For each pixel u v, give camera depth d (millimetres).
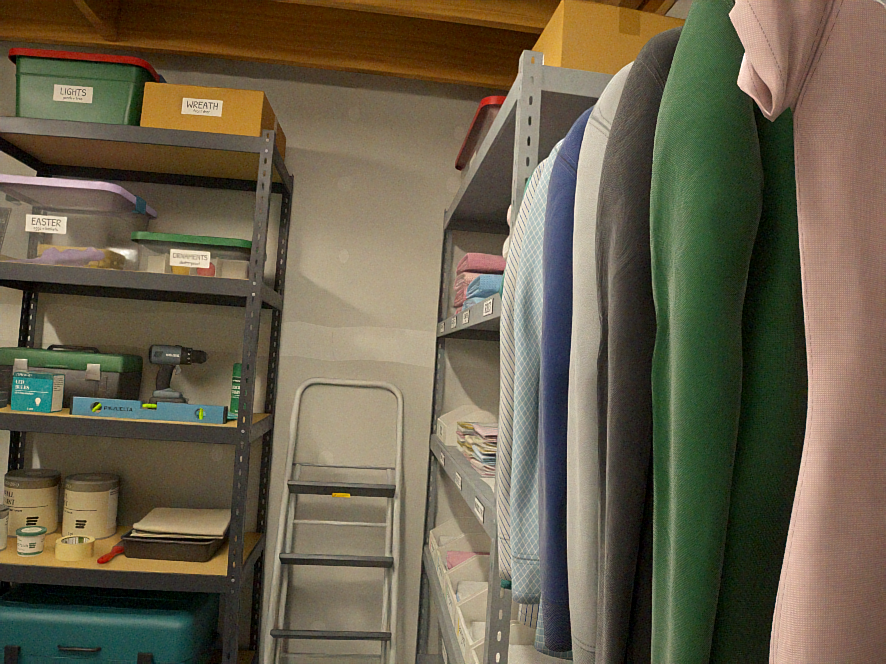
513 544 781
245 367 1741
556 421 679
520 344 781
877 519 328
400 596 2251
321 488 2084
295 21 2111
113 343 2164
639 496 476
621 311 492
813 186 332
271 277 2246
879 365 328
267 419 2057
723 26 395
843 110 332
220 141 1764
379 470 2263
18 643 1652
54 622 1671
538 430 787
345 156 2300
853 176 331
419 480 2279
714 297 375
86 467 2133
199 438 1719
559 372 680
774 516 378
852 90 332
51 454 2120
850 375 322
